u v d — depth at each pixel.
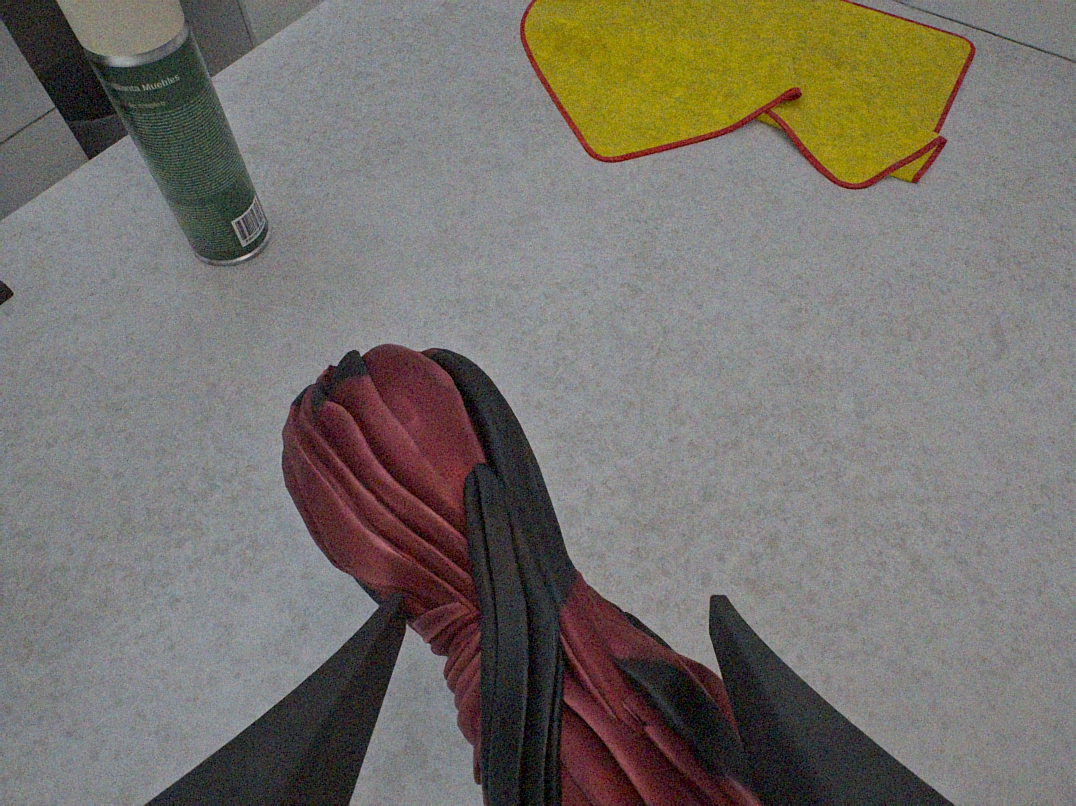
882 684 0.374
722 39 0.636
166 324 0.488
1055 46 0.652
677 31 0.664
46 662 0.375
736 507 0.424
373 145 0.583
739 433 0.450
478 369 0.200
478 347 0.481
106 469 0.432
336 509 0.175
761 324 0.494
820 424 0.454
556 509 0.422
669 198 0.556
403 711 0.365
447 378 0.194
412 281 0.510
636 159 0.578
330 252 0.523
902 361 0.480
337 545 0.176
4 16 1.564
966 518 0.422
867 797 0.096
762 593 0.398
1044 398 0.466
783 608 0.394
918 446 0.447
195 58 0.408
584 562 0.406
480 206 0.549
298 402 0.213
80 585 0.396
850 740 0.109
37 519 0.415
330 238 0.530
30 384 0.462
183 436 0.444
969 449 0.446
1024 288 0.514
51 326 0.486
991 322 0.497
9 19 1.575
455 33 0.663
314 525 0.185
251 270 0.513
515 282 0.511
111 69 0.385
